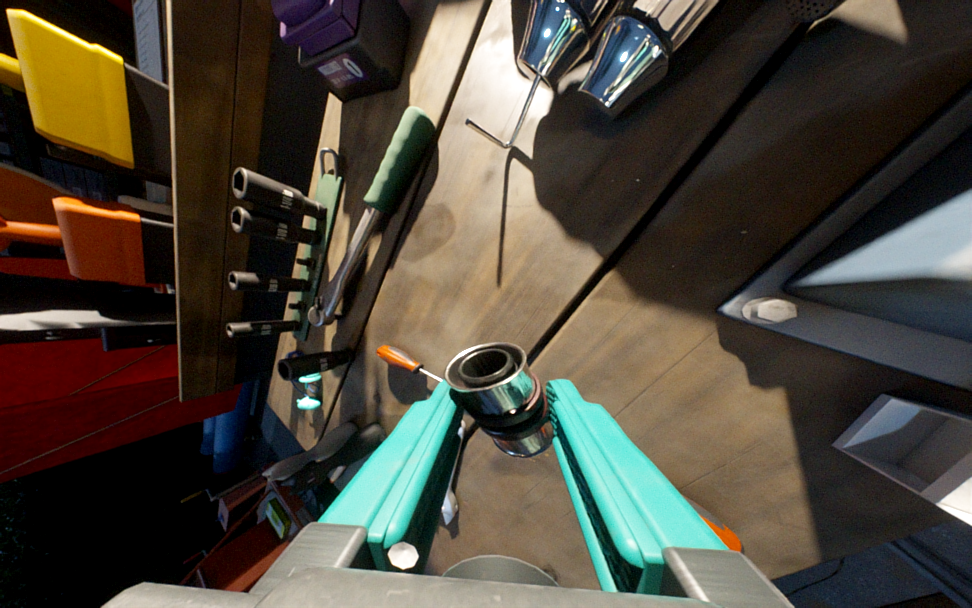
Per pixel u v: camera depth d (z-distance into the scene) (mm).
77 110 265
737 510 146
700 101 132
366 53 204
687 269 144
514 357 98
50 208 400
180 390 459
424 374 269
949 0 94
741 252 132
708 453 150
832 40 109
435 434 62
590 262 170
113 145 292
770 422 134
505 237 200
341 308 335
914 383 109
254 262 426
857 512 122
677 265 146
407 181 245
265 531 1691
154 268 383
